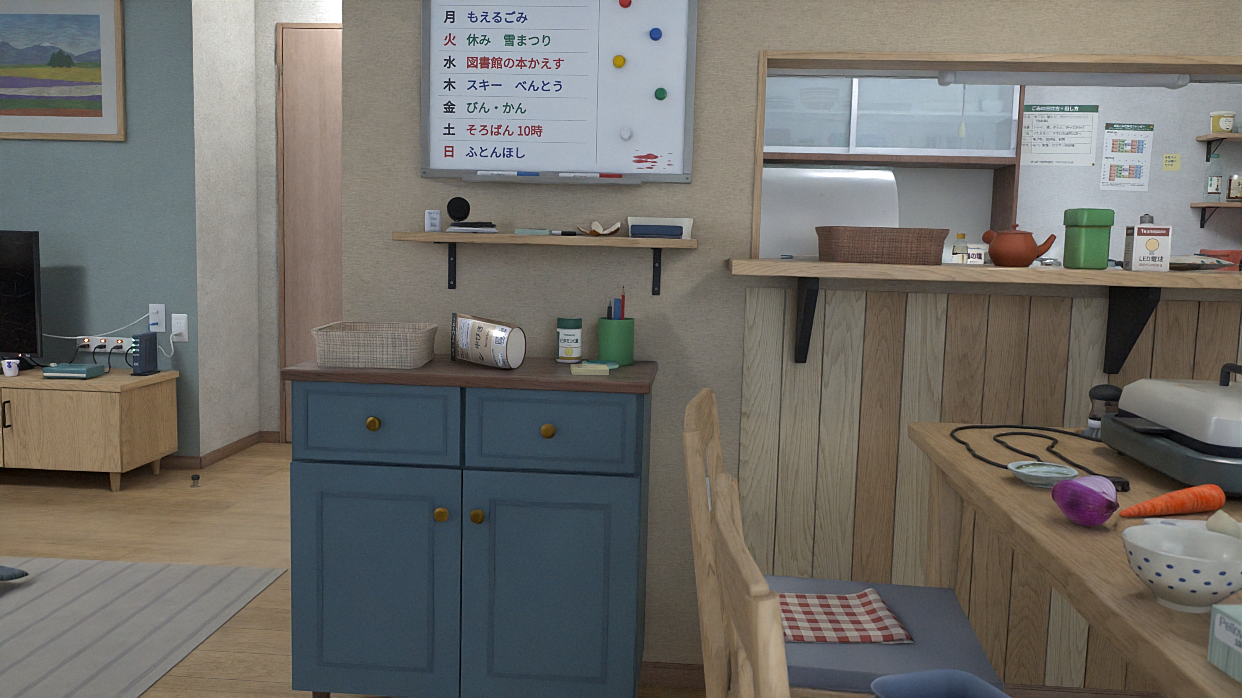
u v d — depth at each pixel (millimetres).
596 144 2285
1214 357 2231
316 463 2054
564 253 2329
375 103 2328
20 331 4161
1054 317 2250
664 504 2371
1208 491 1346
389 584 2068
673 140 2270
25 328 4158
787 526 2347
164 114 4291
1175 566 952
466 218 2236
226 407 4669
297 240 4908
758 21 2241
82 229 4373
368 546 2063
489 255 2343
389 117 2329
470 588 2055
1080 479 1297
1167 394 1567
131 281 4380
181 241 4343
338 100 4821
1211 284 1982
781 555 2355
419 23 2301
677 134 2268
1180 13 2169
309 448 2050
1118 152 4567
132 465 4031
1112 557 1146
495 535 2039
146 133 4306
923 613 1690
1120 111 4550
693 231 2300
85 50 4278
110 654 2499
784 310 2302
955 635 1598
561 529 2026
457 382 2005
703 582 1470
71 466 3966
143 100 4292
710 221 2294
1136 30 2179
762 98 2251
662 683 2410
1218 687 810
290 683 2374
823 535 2343
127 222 4354
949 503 1908
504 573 2046
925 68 2315
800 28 2235
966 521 2313
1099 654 2320
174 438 4349
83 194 4356
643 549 2194
